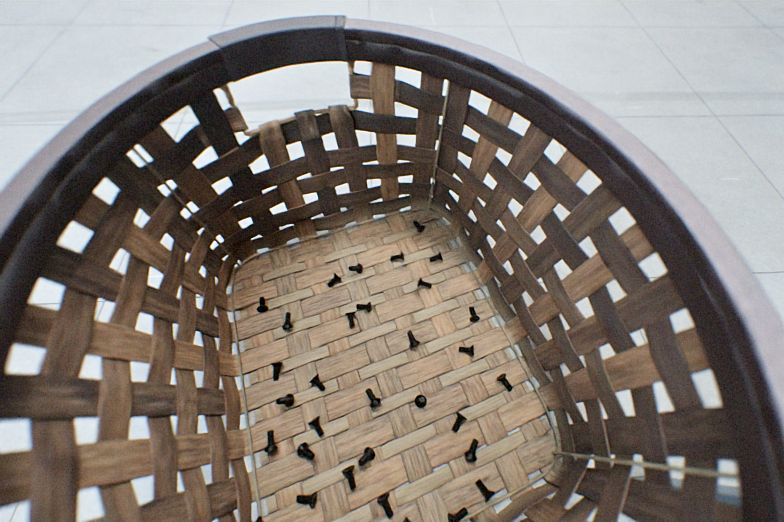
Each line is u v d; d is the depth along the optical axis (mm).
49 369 172
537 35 681
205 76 244
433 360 337
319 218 398
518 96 242
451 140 327
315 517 270
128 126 214
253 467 283
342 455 293
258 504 270
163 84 224
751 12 765
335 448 295
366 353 340
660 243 187
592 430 255
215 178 301
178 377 253
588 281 249
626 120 548
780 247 426
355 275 383
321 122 325
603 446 241
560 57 641
